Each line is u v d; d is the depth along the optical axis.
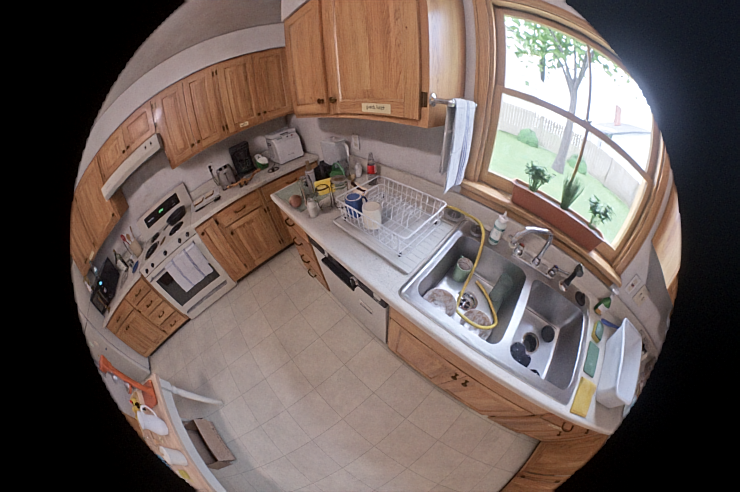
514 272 0.710
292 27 0.508
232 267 1.551
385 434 0.829
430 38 0.317
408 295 0.636
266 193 1.516
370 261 0.753
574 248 0.498
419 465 0.612
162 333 0.960
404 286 0.660
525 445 0.478
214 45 0.505
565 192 0.474
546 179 0.517
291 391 1.043
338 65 0.567
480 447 0.624
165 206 1.076
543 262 0.679
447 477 0.481
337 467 0.613
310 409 0.955
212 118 0.972
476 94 0.543
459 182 0.729
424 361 0.843
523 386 0.349
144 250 0.875
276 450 0.644
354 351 1.301
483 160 0.744
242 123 1.211
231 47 0.643
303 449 0.699
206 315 1.426
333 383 1.116
